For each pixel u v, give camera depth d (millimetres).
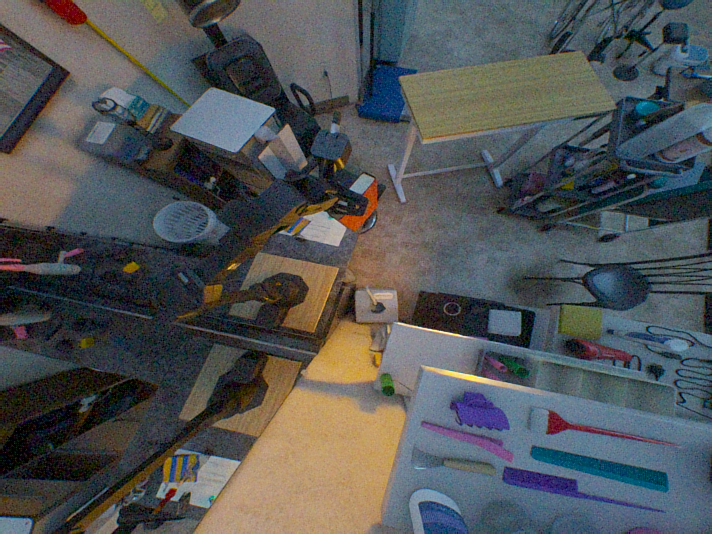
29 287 695
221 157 1215
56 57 835
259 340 661
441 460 231
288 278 724
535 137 1917
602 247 1721
